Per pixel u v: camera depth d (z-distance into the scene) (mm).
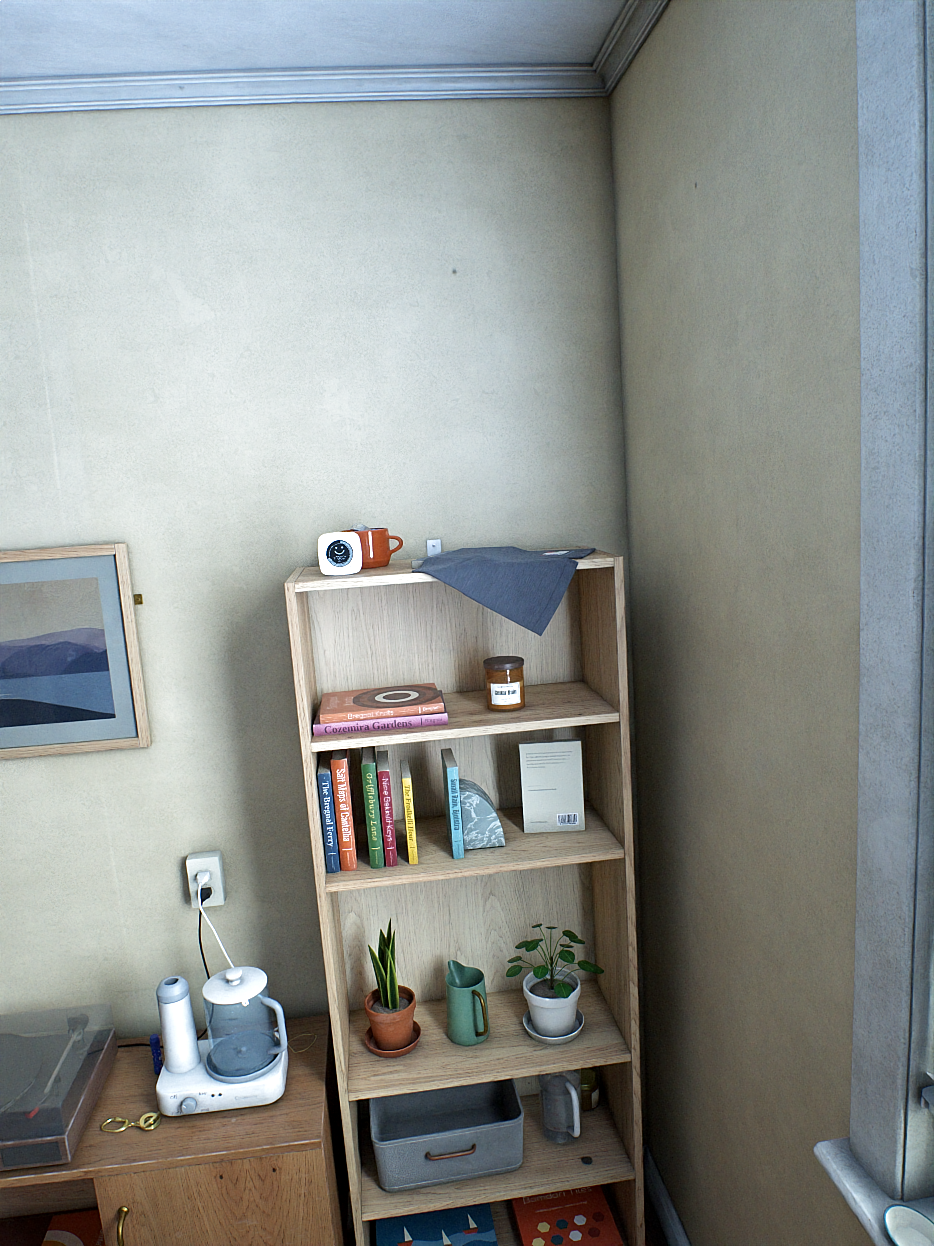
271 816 1930
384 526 1860
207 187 1713
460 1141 1802
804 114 1043
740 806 1429
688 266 1450
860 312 937
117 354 1742
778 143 1113
